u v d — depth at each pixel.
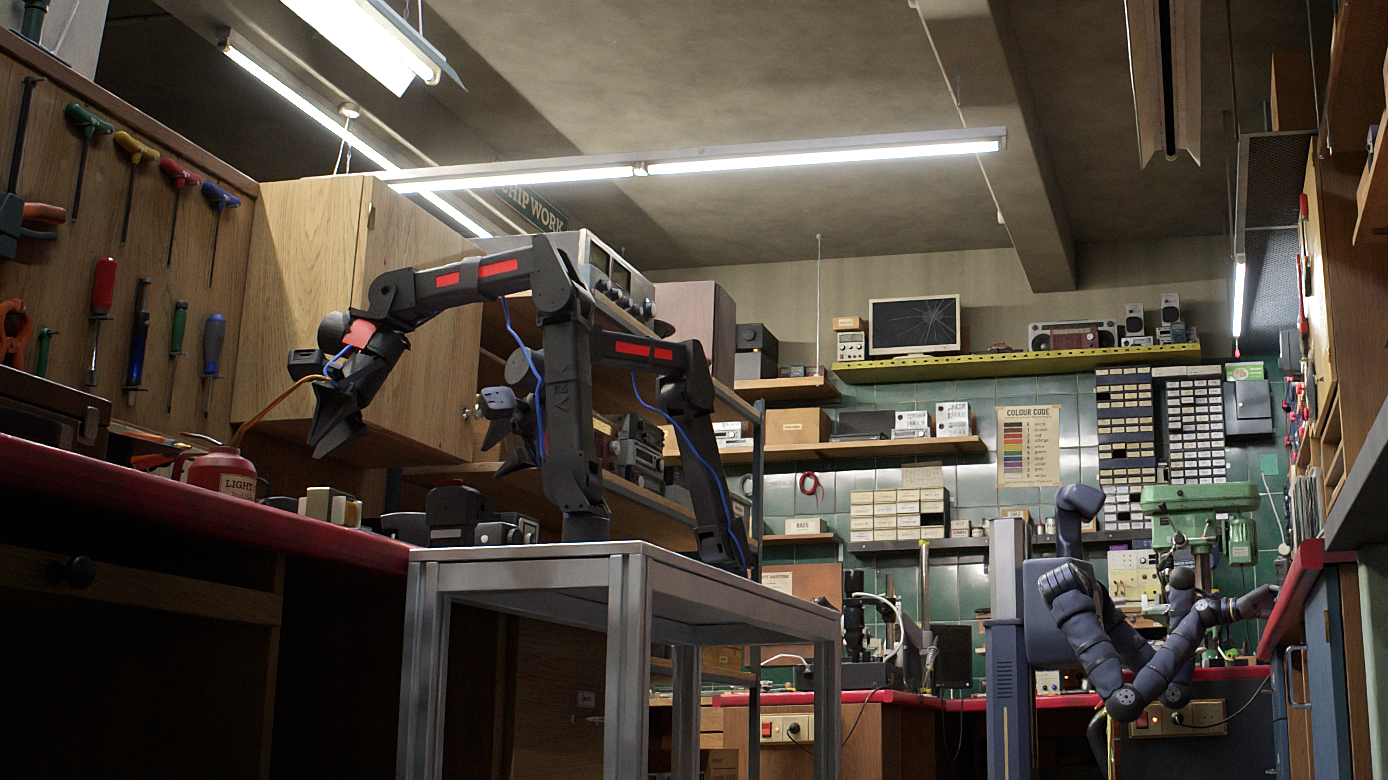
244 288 2.434
